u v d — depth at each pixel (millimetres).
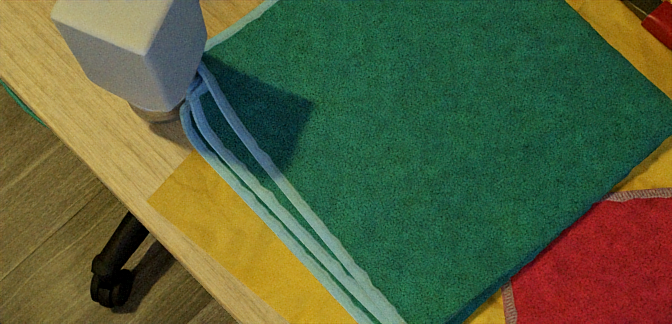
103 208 1193
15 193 1204
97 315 1158
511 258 378
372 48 408
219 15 426
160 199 404
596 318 380
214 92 397
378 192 391
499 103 398
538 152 392
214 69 402
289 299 390
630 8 413
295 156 397
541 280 385
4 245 1187
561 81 399
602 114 395
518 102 398
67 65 423
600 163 389
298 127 400
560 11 407
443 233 385
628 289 382
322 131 399
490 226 385
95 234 1185
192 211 402
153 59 327
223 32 414
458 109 399
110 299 1161
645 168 397
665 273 384
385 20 411
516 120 396
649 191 392
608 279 384
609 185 387
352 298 384
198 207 402
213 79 398
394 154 395
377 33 409
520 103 398
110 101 417
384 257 384
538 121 395
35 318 1161
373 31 410
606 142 392
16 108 1235
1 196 1204
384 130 398
